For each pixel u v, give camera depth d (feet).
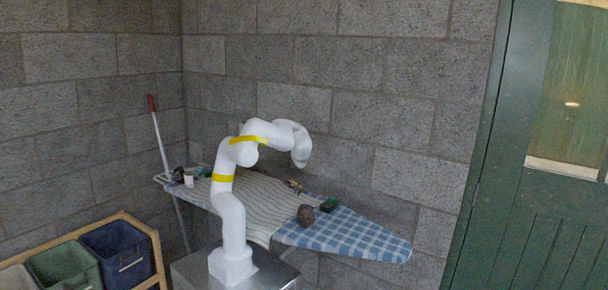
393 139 4.193
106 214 5.322
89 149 4.864
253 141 3.146
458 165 3.806
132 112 5.428
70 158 4.613
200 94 6.095
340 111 4.524
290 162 5.257
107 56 4.826
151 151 5.931
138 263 4.838
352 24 4.125
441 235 4.127
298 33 4.600
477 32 3.355
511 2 3.154
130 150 5.533
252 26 5.025
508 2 3.171
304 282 5.740
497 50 3.354
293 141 3.479
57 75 4.217
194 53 5.913
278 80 5.000
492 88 3.477
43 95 4.102
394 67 3.965
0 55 3.490
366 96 4.258
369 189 4.569
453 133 3.755
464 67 3.520
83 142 4.756
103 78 4.851
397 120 4.103
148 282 4.953
